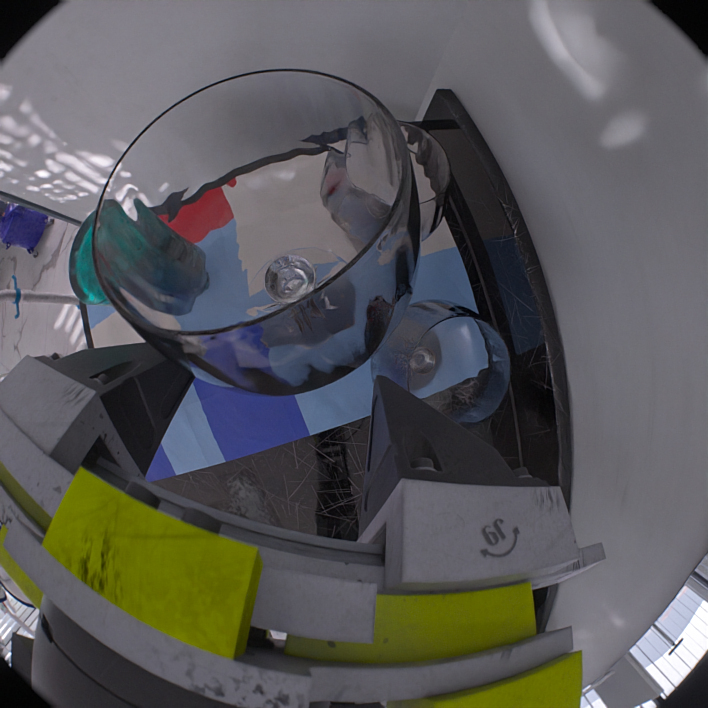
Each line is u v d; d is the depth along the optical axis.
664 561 0.082
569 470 0.234
